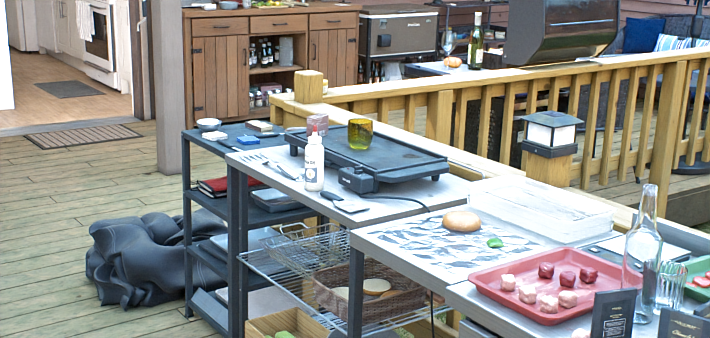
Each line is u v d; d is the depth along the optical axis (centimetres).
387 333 261.4
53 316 353.9
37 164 558.3
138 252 354.3
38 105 720.3
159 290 367.1
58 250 420.8
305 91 341.8
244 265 307.6
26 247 424.4
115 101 745.3
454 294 174.8
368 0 787.6
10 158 569.3
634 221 209.8
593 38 446.0
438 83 395.7
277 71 683.2
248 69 663.8
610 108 485.3
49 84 801.3
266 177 254.9
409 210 228.7
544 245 201.4
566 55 448.2
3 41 688.3
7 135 624.0
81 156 579.1
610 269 183.5
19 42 952.6
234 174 276.0
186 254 347.3
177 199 499.3
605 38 452.0
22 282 384.8
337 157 251.4
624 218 221.7
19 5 942.6
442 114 401.3
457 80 403.6
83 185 519.0
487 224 214.1
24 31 953.5
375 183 240.1
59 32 899.0
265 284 315.3
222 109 656.7
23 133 630.6
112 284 359.3
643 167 515.5
